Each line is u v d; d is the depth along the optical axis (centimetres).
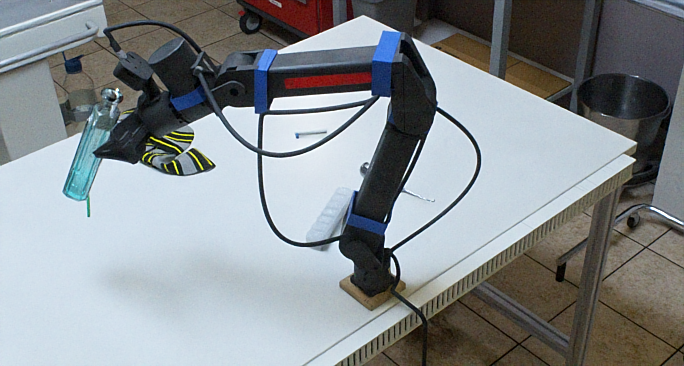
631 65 304.3
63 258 153.0
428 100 117.1
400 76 114.4
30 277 149.2
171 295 144.4
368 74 116.8
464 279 147.0
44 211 164.2
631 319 250.5
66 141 183.7
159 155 173.5
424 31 359.2
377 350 138.7
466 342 245.5
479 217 158.3
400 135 122.0
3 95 210.4
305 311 140.3
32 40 207.9
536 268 269.4
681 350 240.3
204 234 157.1
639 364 236.8
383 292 141.2
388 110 124.2
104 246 155.3
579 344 209.3
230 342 135.4
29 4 216.2
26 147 220.9
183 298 143.7
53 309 142.7
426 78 121.5
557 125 182.2
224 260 151.1
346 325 137.5
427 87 119.8
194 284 146.4
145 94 133.2
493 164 171.6
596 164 170.4
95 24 213.6
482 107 189.0
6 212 164.4
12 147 218.3
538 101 190.3
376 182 127.4
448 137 179.9
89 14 214.7
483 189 165.1
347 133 182.5
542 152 174.4
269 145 179.8
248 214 161.3
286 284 145.6
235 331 137.2
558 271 262.0
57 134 225.2
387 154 124.2
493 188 165.2
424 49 211.6
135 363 132.5
